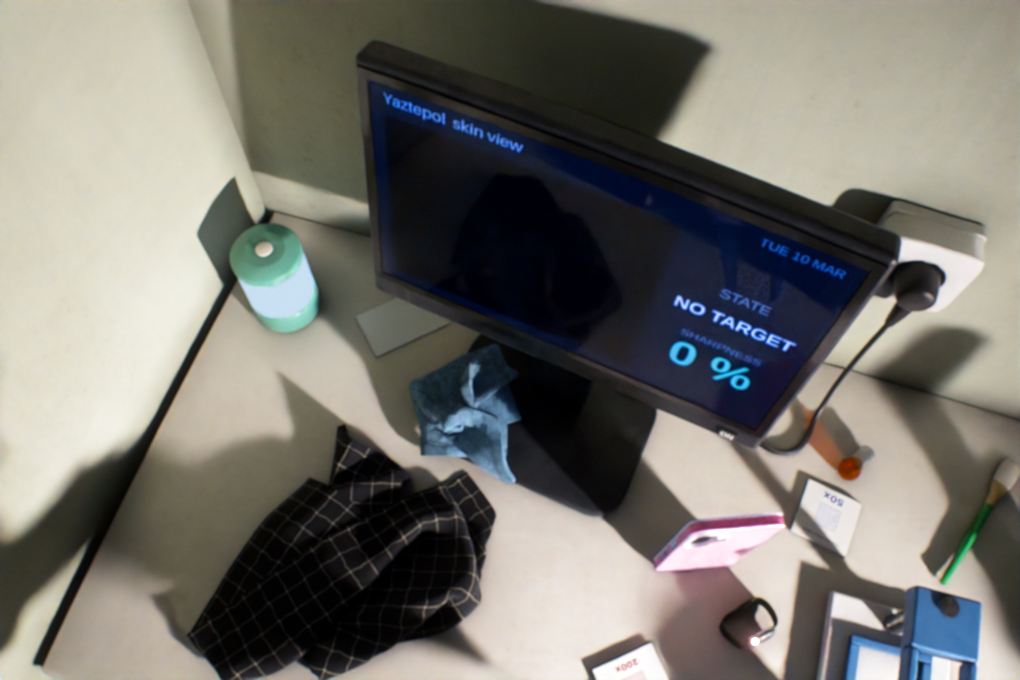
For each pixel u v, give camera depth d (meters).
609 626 0.670
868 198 0.581
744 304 0.516
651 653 0.656
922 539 0.713
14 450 0.555
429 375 0.747
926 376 0.763
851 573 0.696
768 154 0.575
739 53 0.505
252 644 0.635
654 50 0.525
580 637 0.665
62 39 0.488
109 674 0.633
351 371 0.774
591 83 0.568
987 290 0.625
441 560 0.677
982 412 0.777
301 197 0.822
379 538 0.677
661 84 0.549
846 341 0.754
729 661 0.658
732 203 0.456
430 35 0.572
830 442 0.756
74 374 0.606
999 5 0.413
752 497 0.728
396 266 0.658
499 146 0.501
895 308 0.597
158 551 0.684
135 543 0.686
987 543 0.712
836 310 0.483
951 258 0.555
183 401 0.752
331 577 0.652
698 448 0.749
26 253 0.515
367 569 0.658
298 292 0.743
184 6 0.608
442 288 0.654
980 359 0.710
